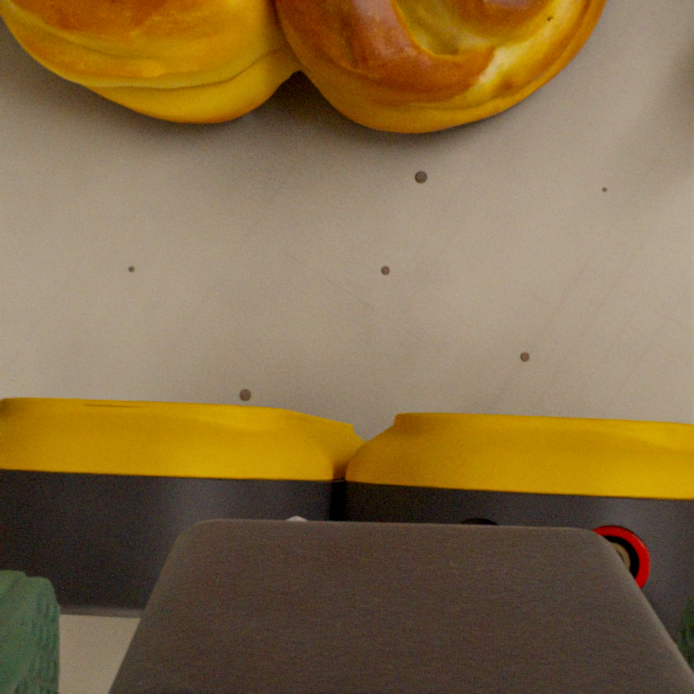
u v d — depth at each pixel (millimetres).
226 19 323
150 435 214
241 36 326
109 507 211
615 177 347
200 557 91
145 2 317
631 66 348
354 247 353
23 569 213
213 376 354
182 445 213
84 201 362
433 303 349
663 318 343
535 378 345
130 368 357
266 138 358
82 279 360
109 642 352
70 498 212
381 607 82
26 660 165
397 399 348
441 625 80
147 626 80
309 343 352
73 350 359
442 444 213
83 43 332
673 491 207
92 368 358
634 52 349
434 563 91
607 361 343
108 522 211
